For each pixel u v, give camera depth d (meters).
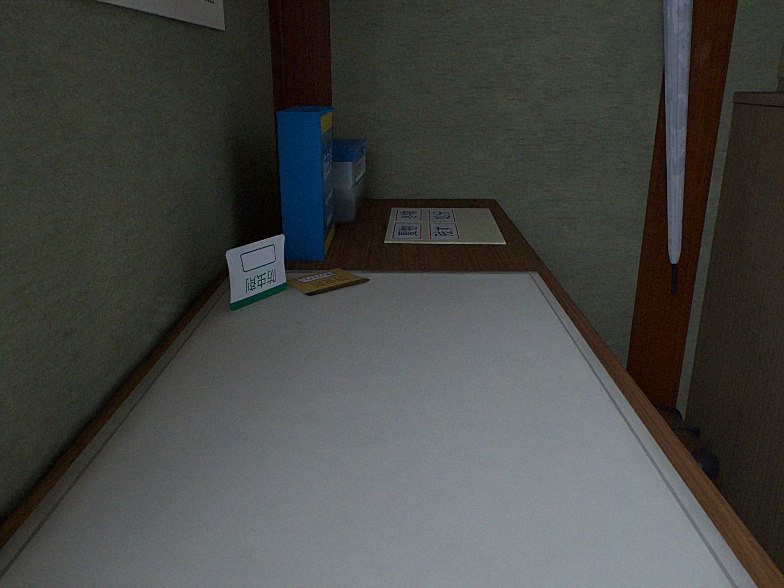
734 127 1.080
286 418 0.394
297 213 0.705
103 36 0.425
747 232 1.039
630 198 1.136
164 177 0.537
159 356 0.480
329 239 0.771
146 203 0.499
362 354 0.483
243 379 0.444
